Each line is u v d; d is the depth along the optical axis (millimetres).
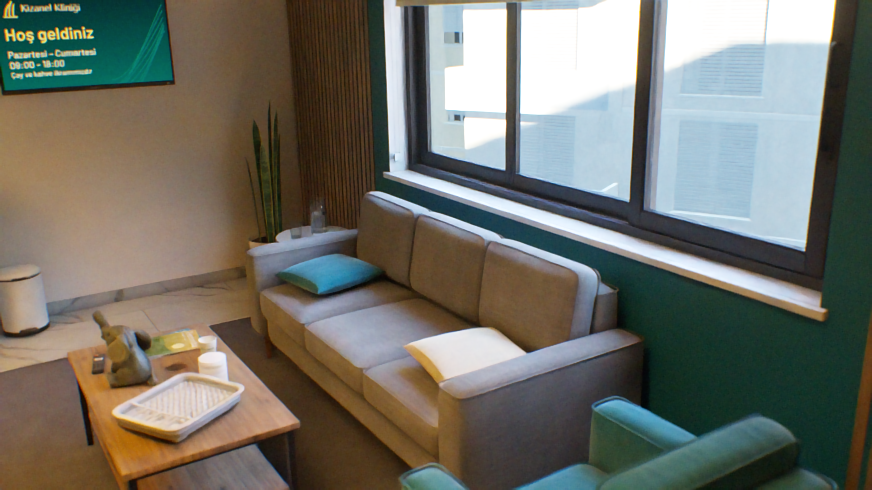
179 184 5147
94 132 4794
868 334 2198
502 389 2533
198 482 2809
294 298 3790
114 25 4658
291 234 4613
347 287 3811
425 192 4136
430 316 3518
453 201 3920
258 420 2681
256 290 4004
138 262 5121
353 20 4472
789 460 1728
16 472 3180
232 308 4942
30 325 4572
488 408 2511
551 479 2293
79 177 4808
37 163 4664
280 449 3312
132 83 4787
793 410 2456
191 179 5182
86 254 4934
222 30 5066
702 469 1608
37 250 4775
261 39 5216
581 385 2723
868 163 2123
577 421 2754
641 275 2913
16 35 4398
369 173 4631
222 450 2538
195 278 5346
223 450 2540
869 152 2115
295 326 3592
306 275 3803
